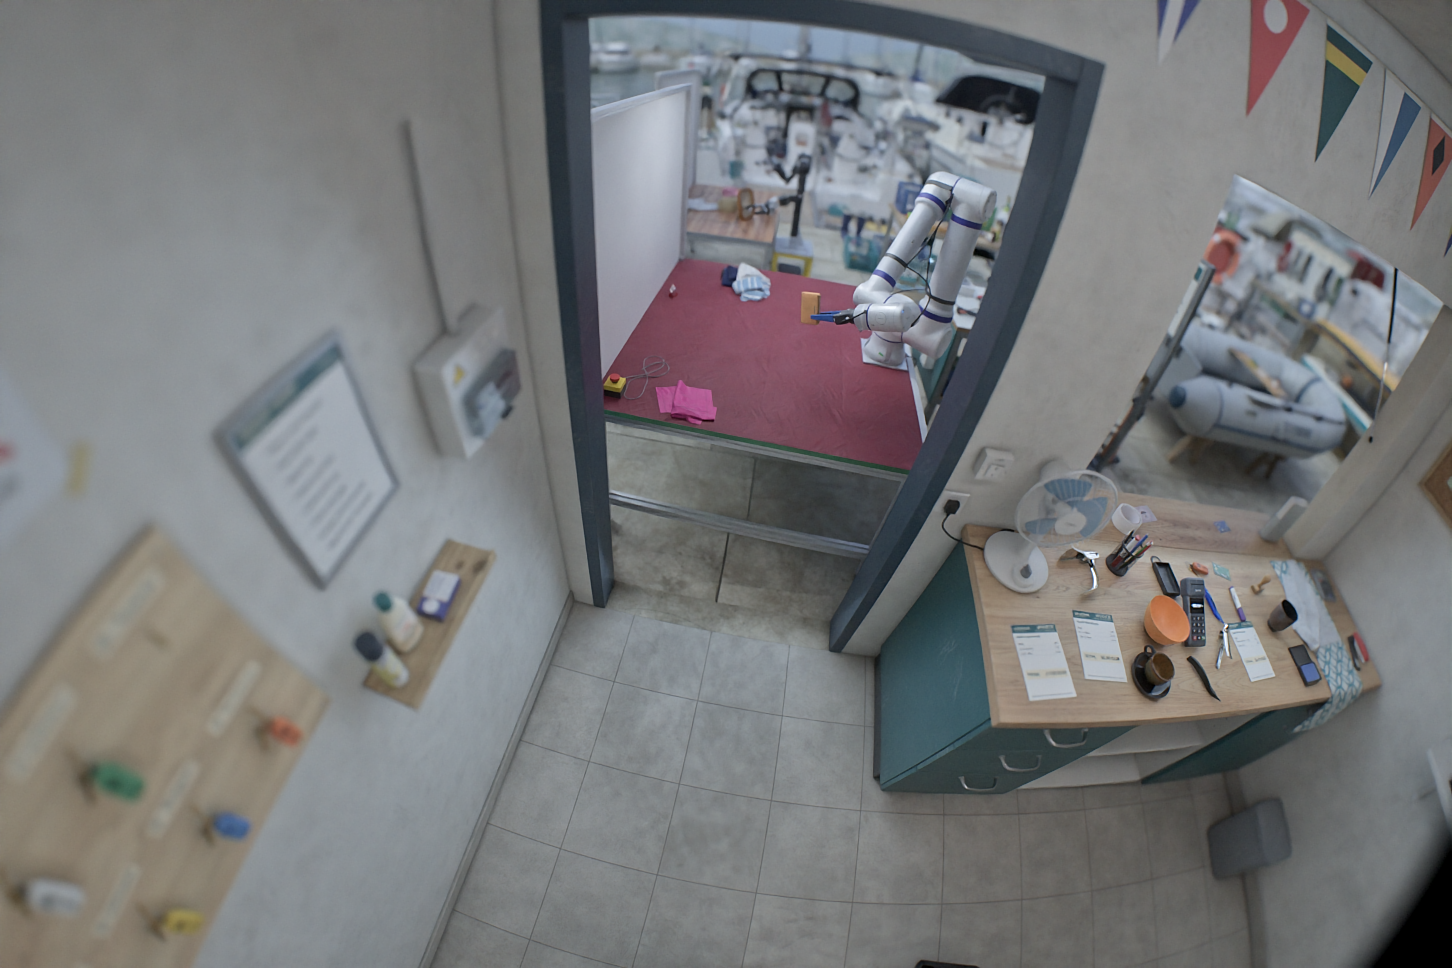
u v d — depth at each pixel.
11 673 0.215
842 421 1.904
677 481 2.665
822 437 1.833
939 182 1.722
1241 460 2.628
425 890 0.979
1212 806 1.003
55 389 0.280
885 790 1.354
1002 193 6.274
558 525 1.778
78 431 0.306
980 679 1.022
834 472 2.714
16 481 0.243
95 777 0.251
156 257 0.366
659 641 1.961
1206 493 2.404
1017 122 9.098
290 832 0.558
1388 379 1.786
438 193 0.822
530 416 1.406
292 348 0.577
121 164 0.303
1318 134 0.439
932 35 0.676
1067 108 0.678
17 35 0.164
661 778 1.524
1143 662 0.886
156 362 0.387
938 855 1.212
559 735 1.641
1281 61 0.413
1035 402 1.035
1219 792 1.034
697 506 2.532
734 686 1.802
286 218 0.524
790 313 2.571
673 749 1.609
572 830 1.369
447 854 1.111
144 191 0.335
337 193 0.598
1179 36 0.500
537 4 0.803
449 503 1.038
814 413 1.941
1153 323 0.828
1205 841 0.906
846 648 1.866
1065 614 1.044
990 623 1.056
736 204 3.967
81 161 0.263
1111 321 0.863
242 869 0.445
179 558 0.413
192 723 0.407
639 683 1.816
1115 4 0.524
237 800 0.452
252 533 0.537
